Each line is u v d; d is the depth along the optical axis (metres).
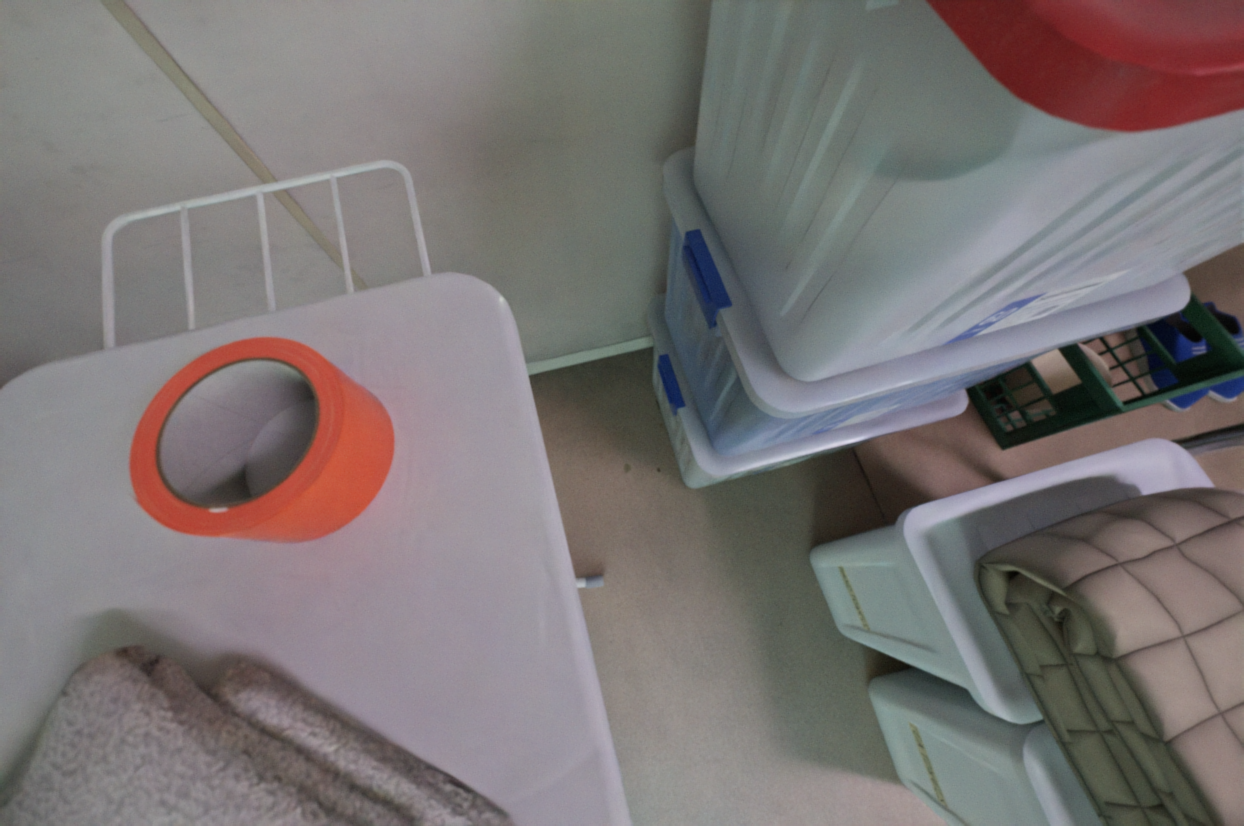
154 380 0.271
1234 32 0.147
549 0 0.458
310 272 0.707
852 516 1.066
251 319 0.285
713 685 0.951
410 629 0.221
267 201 0.582
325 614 0.224
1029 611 0.545
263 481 0.248
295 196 0.585
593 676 0.218
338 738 0.192
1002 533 0.626
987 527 0.627
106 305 0.312
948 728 0.689
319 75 0.469
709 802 0.882
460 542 0.235
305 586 0.229
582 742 0.204
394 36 0.454
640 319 1.093
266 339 0.221
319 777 0.175
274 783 0.163
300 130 0.514
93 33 0.399
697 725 0.927
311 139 0.525
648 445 1.135
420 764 0.198
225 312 0.741
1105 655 0.470
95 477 0.251
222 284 0.687
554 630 0.220
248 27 0.420
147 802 0.154
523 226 0.728
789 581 1.019
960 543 0.622
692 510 1.078
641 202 0.743
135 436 0.205
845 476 1.099
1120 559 0.494
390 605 0.225
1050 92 0.162
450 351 0.274
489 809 0.191
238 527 0.190
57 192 0.511
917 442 1.125
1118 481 0.648
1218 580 0.473
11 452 0.257
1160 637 0.453
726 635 0.983
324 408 0.208
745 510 1.075
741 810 0.877
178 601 0.228
